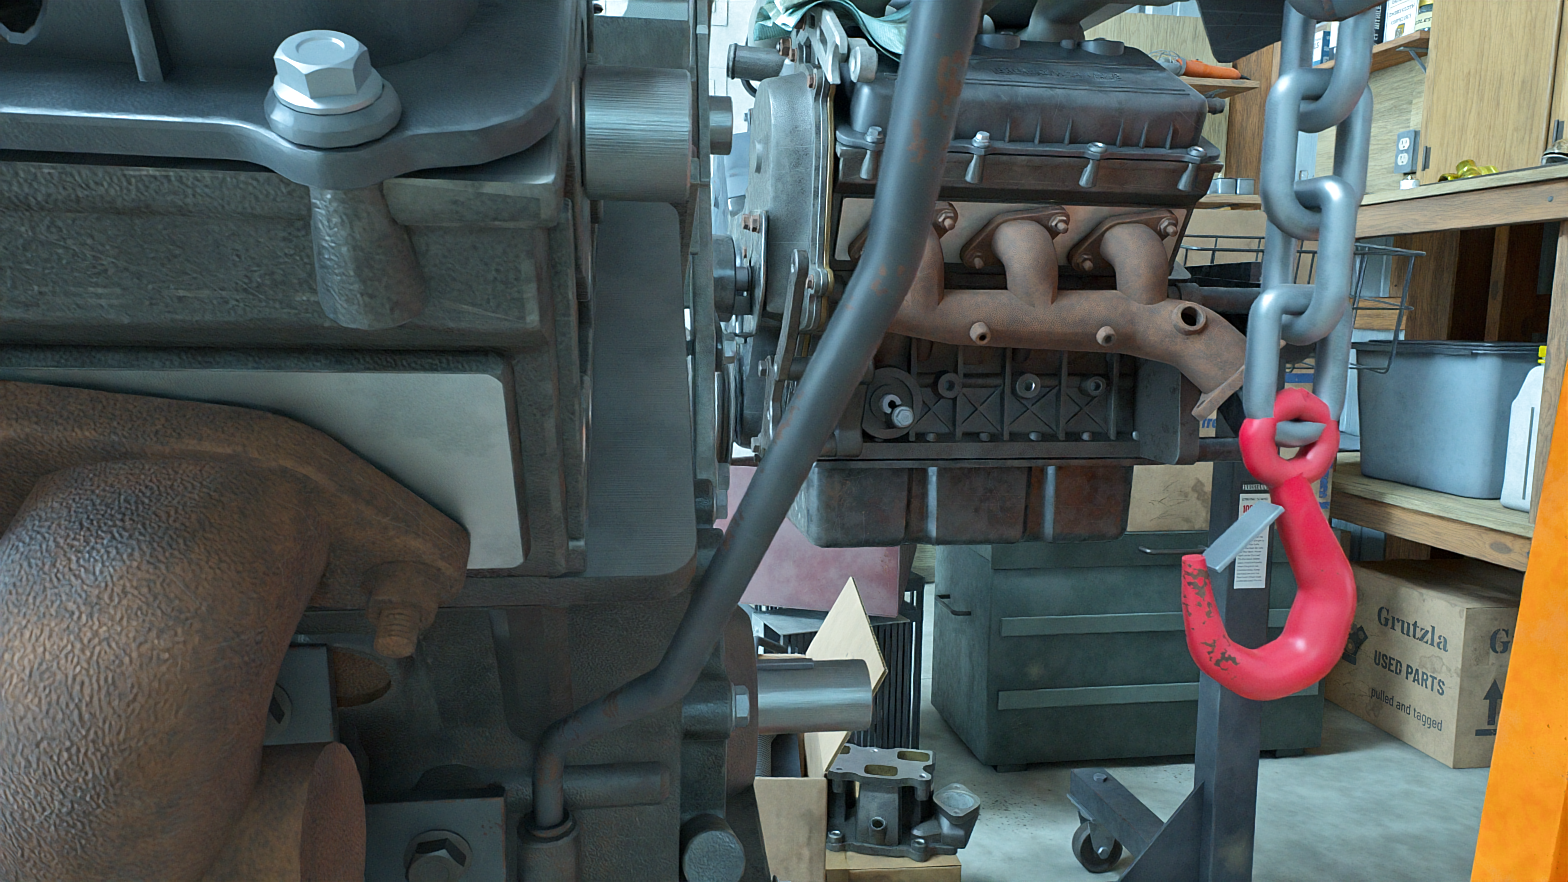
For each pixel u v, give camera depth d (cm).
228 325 17.2
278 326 17.3
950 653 216.1
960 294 94.9
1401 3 276.7
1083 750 201.2
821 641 102.3
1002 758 198.4
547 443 21.9
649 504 27.8
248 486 18.9
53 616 16.9
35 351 18.7
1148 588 199.7
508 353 20.0
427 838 32.1
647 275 34.3
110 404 18.8
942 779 196.6
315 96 13.9
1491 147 221.1
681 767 40.3
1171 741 204.4
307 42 14.1
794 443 19.3
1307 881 164.3
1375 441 229.6
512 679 31.6
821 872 79.4
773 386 97.3
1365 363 230.6
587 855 36.0
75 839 17.3
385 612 21.3
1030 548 194.0
